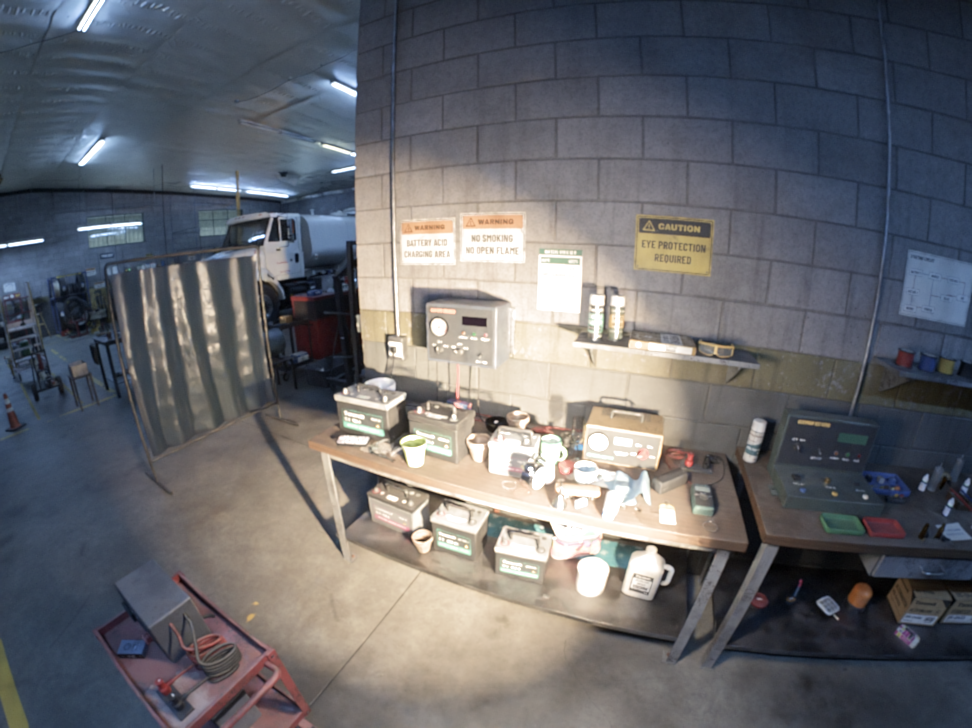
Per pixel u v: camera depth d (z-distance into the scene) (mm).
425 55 1737
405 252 2117
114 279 2161
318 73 5429
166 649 828
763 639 1279
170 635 851
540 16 1464
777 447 1384
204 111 6113
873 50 906
